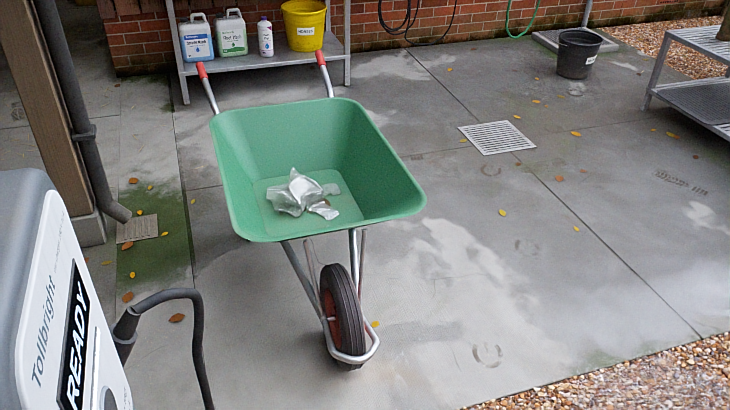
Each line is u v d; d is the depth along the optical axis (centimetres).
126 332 72.6
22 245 40.8
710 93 355.3
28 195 45.2
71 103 219.2
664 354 211.1
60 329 44.2
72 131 228.2
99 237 251.3
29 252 41.3
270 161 239.5
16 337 35.8
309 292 199.5
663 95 351.7
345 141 243.8
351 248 211.1
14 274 38.3
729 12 321.6
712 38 332.7
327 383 197.5
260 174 238.5
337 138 245.8
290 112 241.1
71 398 43.0
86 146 230.5
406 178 197.8
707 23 513.7
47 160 226.1
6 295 36.5
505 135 340.8
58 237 48.4
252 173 236.8
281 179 239.0
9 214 42.7
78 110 221.7
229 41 365.5
